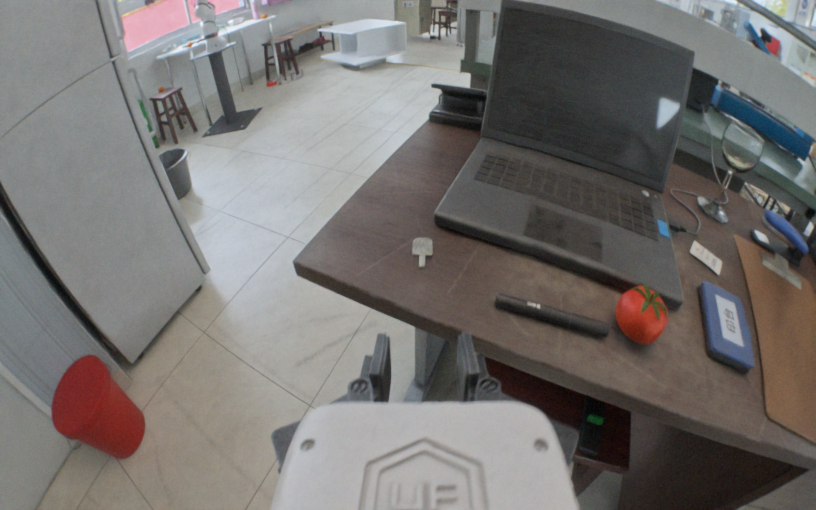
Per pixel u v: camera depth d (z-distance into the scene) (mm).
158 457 893
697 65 446
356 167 2014
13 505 537
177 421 986
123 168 879
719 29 373
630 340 298
